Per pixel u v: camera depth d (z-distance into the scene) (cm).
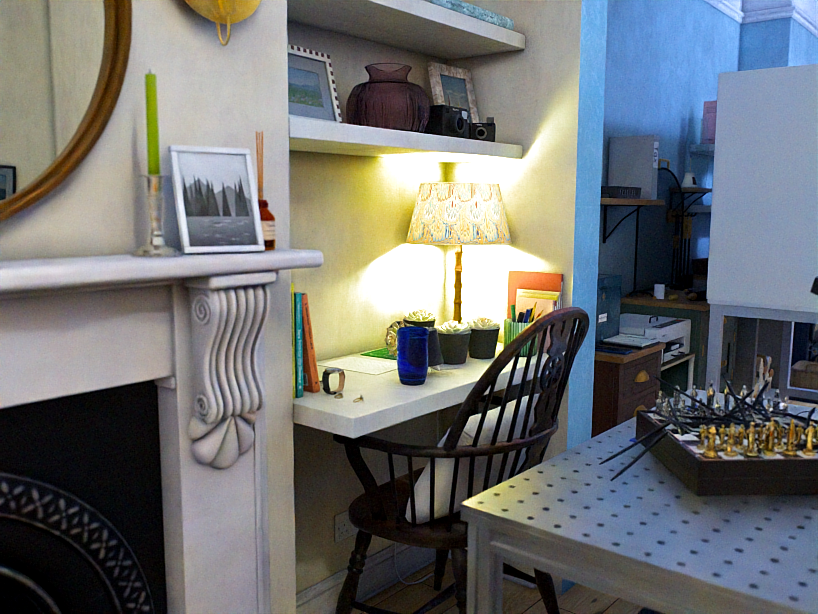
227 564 149.5
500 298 247.5
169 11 138.4
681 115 416.3
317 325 216.3
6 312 114.1
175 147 135.7
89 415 131.3
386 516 195.3
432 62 232.8
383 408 167.2
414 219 228.2
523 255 240.4
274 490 168.9
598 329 297.7
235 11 140.4
